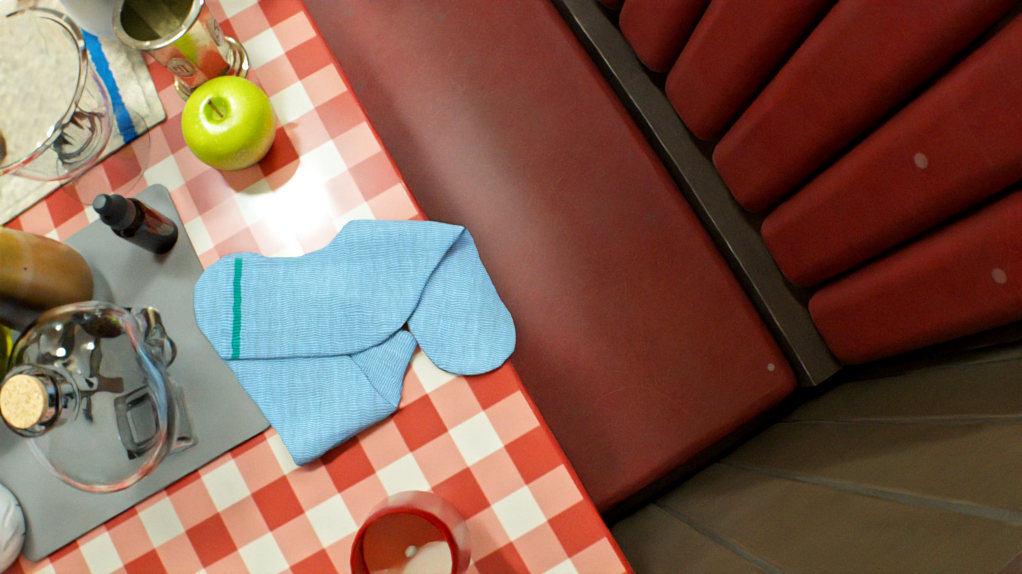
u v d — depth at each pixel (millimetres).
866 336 680
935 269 548
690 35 741
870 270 644
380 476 518
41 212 557
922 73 476
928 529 361
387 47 891
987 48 412
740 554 510
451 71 884
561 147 865
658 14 732
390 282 536
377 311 527
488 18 898
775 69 645
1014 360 518
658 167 863
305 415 517
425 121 872
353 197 557
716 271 836
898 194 548
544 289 833
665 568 576
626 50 883
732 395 810
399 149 865
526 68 884
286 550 508
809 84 581
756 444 821
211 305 533
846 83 540
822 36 541
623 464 797
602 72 912
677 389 812
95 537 509
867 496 464
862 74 519
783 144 656
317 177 560
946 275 539
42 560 505
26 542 503
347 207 555
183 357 530
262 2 590
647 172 859
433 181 858
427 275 536
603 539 510
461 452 521
